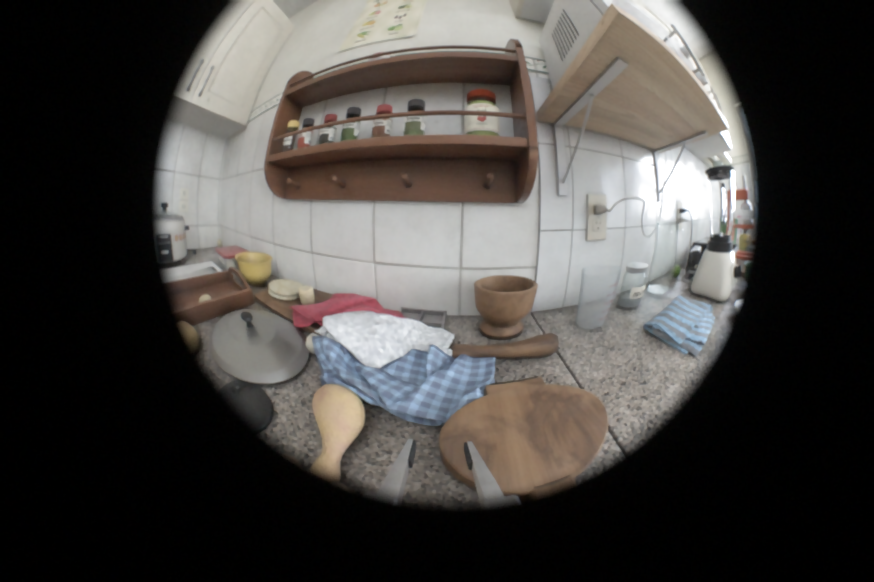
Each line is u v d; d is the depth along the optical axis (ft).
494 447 0.233
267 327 0.615
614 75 0.697
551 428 0.263
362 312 1.117
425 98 1.665
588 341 0.933
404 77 1.520
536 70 1.653
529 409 0.405
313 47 1.774
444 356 0.896
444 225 1.628
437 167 1.580
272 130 1.288
